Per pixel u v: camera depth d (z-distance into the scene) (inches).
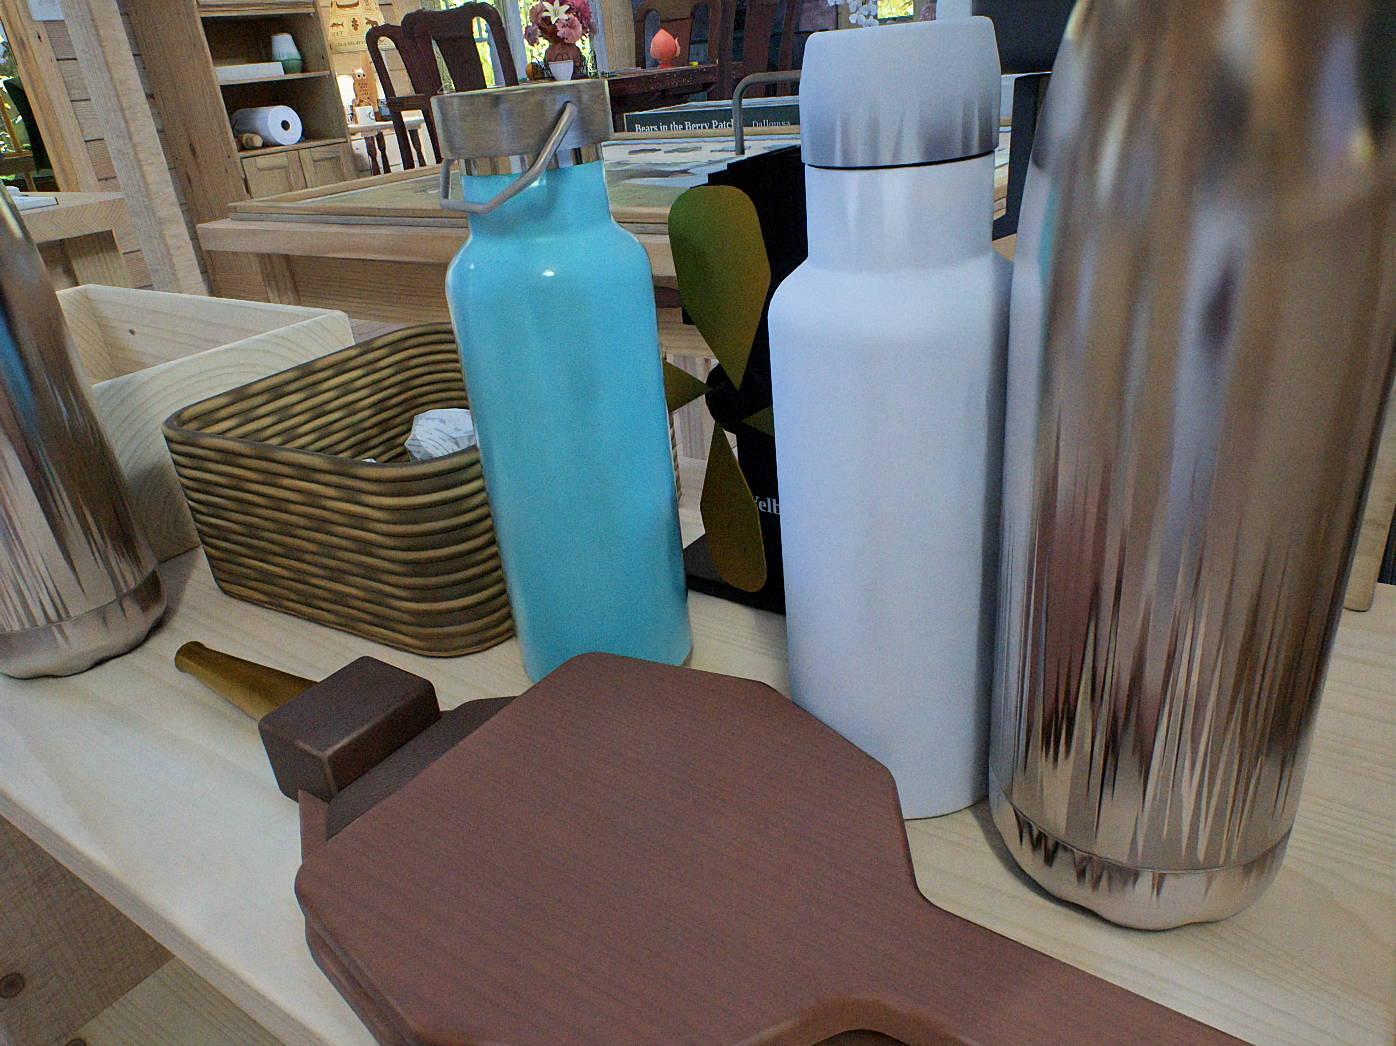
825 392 10.07
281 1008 10.68
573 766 11.54
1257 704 8.78
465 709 13.57
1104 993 8.26
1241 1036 9.30
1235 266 7.16
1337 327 7.30
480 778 11.50
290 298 39.26
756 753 11.45
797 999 8.48
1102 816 9.67
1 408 15.11
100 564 16.72
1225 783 9.15
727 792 10.90
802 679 12.23
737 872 9.84
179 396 20.61
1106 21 7.38
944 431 9.90
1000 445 10.25
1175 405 7.71
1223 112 6.90
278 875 12.36
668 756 11.54
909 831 12.05
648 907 9.54
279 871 12.42
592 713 12.43
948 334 9.47
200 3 147.20
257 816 13.40
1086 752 9.49
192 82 154.32
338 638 17.48
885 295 9.60
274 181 161.68
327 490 15.85
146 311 28.59
